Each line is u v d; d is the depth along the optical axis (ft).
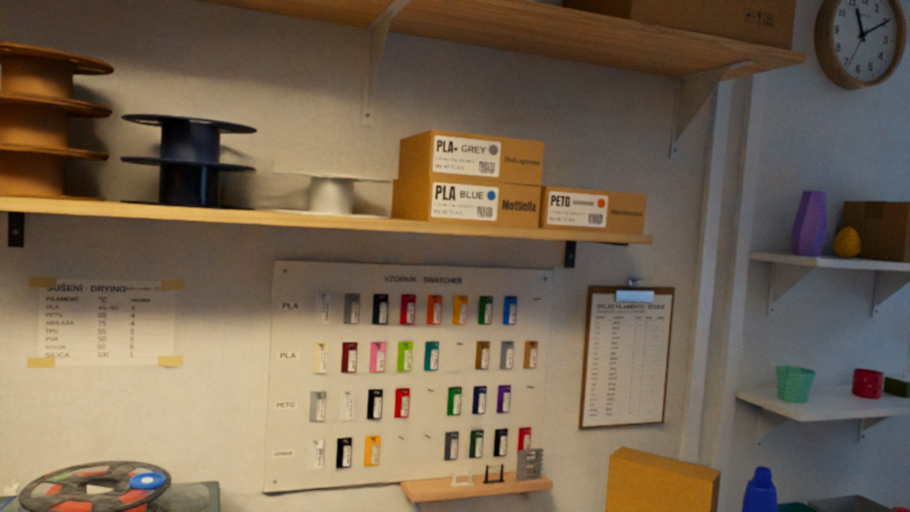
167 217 3.165
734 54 4.212
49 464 3.776
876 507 5.726
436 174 3.643
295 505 4.279
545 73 4.616
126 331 3.847
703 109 5.094
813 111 5.469
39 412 3.736
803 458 5.769
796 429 5.711
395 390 4.398
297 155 4.094
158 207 3.148
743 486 5.563
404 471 4.470
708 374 5.334
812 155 5.506
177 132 3.367
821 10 5.364
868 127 5.693
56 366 3.745
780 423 5.354
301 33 4.040
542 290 4.708
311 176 3.702
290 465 4.203
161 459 3.978
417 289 4.389
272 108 4.020
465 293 4.509
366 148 4.236
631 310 4.980
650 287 5.027
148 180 3.823
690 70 4.720
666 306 5.087
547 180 4.693
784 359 5.596
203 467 4.064
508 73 4.522
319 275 4.162
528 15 3.676
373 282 4.284
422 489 4.363
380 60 3.950
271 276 4.104
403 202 4.026
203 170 3.418
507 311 4.603
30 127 3.135
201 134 3.403
